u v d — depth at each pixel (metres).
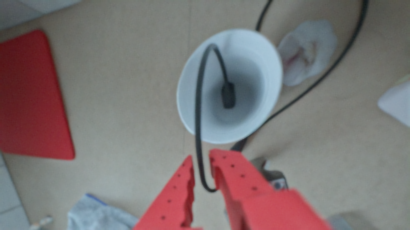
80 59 0.296
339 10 0.161
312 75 0.169
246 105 0.219
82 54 0.291
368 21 0.156
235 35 0.121
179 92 0.149
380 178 0.193
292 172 0.227
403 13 0.147
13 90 0.391
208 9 0.200
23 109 0.402
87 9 0.259
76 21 0.274
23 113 0.407
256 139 0.230
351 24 0.161
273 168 0.234
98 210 0.388
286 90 0.198
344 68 0.173
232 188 0.072
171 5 0.214
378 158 0.187
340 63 0.173
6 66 0.370
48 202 0.535
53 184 0.484
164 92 0.258
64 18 0.280
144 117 0.287
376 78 0.167
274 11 0.179
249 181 0.073
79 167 0.408
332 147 0.200
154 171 0.320
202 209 0.307
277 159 0.228
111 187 0.387
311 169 0.217
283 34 0.182
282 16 0.178
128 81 0.275
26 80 0.361
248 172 0.077
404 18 0.148
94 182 0.405
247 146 0.238
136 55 0.254
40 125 0.397
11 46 0.342
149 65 0.252
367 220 0.212
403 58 0.156
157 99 0.266
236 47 0.132
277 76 0.120
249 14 0.187
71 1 0.255
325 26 0.145
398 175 0.186
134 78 0.269
